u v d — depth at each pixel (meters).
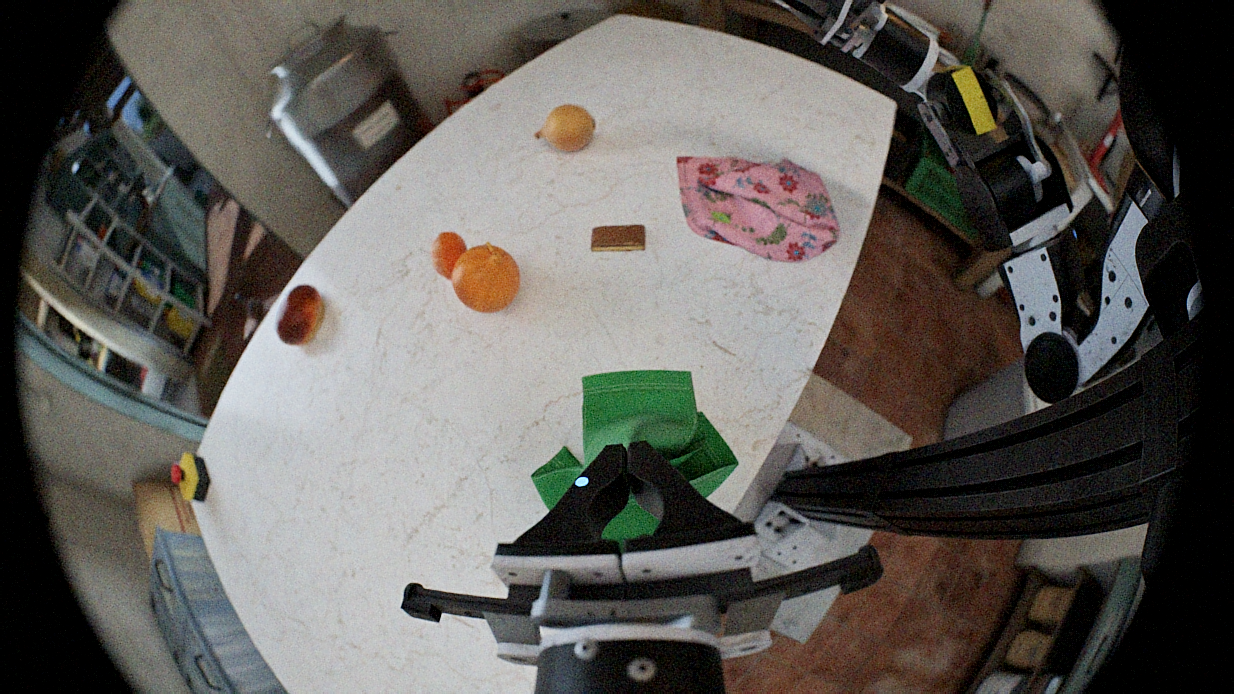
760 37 1.340
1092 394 0.062
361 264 0.490
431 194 0.527
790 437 0.580
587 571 0.100
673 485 0.138
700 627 0.077
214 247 2.021
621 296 0.413
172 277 1.424
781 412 0.343
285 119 0.529
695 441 0.316
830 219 0.407
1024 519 0.090
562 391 0.378
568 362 0.390
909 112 1.123
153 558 0.290
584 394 0.373
